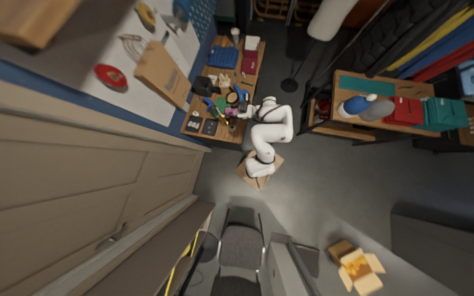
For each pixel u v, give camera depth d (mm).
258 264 1058
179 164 1185
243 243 1106
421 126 946
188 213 1252
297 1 2139
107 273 568
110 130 468
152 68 492
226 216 1436
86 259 554
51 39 202
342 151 1761
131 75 476
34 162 367
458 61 873
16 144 332
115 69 382
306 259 1424
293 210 1587
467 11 710
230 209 1594
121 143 593
